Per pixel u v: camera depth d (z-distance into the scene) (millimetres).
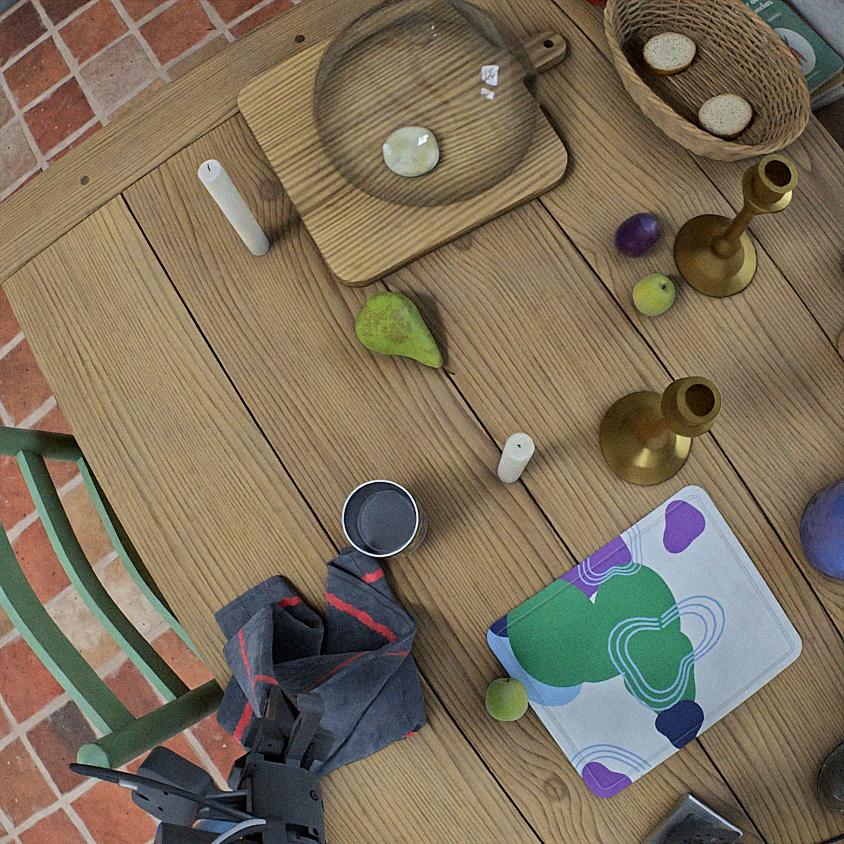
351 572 806
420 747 787
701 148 841
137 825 1497
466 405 840
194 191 890
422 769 783
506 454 648
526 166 858
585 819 768
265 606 779
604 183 873
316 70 887
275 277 869
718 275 836
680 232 854
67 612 1573
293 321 860
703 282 841
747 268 841
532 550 815
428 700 795
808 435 822
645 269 856
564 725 783
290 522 827
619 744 777
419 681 785
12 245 891
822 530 733
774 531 808
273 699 605
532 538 817
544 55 880
